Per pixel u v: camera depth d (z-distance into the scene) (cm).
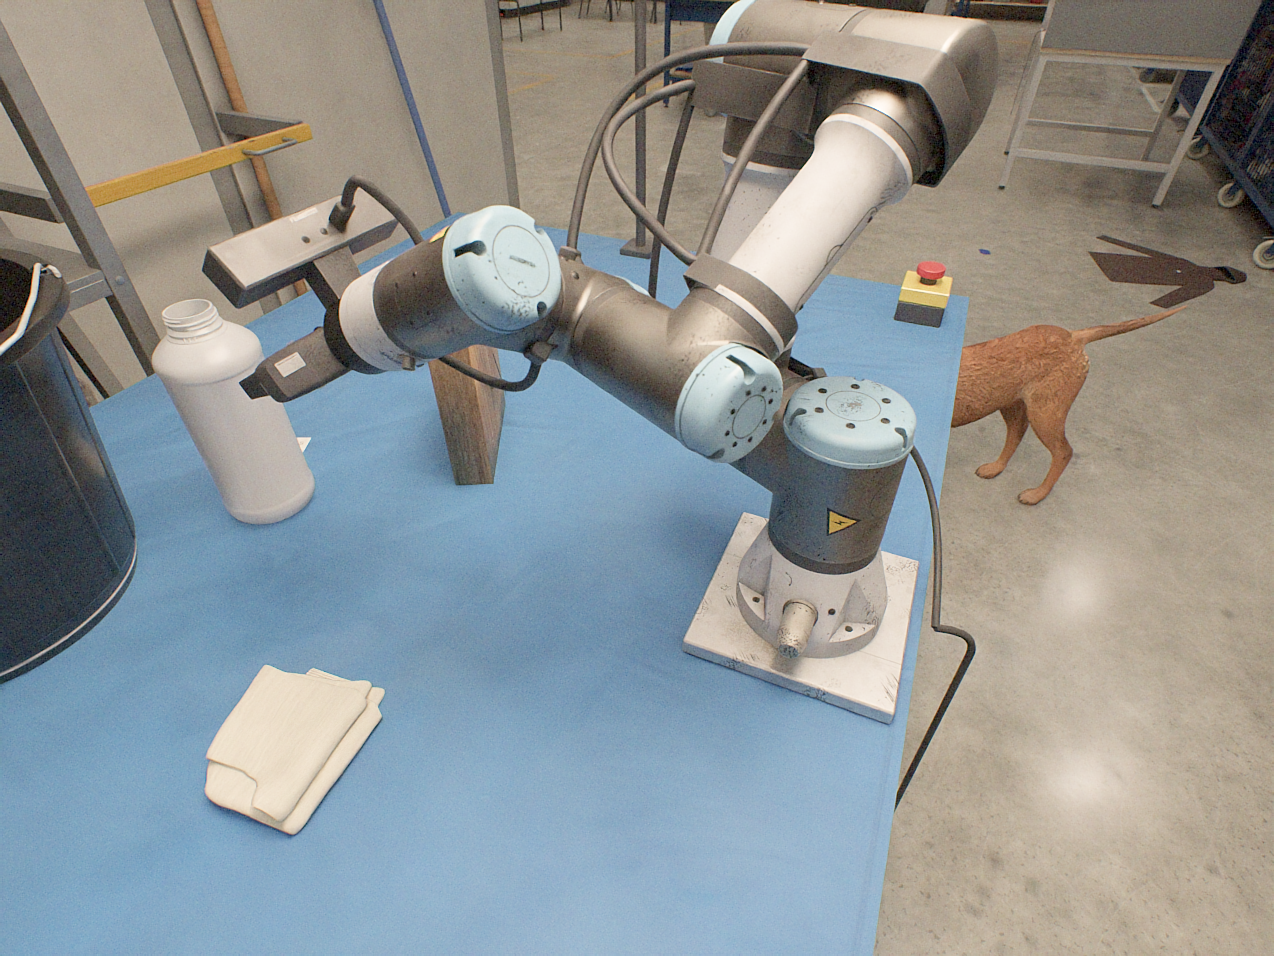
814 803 48.8
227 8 146.9
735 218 48.1
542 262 36.6
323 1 167.0
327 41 170.8
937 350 99.0
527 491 74.6
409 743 52.1
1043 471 197.9
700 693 55.6
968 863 116.5
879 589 55.6
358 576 65.0
